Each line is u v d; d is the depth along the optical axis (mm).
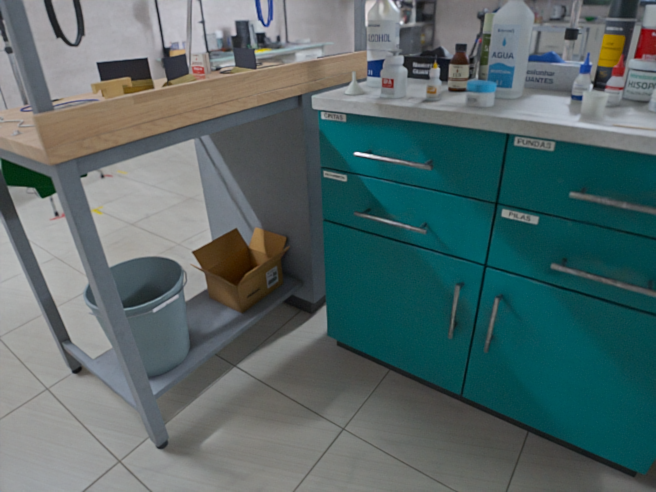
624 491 1013
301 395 1343
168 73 1174
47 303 1299
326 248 1282
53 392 1374
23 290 1915
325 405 1305
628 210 765
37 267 1247
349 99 1000
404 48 6726
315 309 1714
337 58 1348
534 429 1170
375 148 1035
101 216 2611
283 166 1431
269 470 1121
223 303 1507
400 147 994
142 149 904
